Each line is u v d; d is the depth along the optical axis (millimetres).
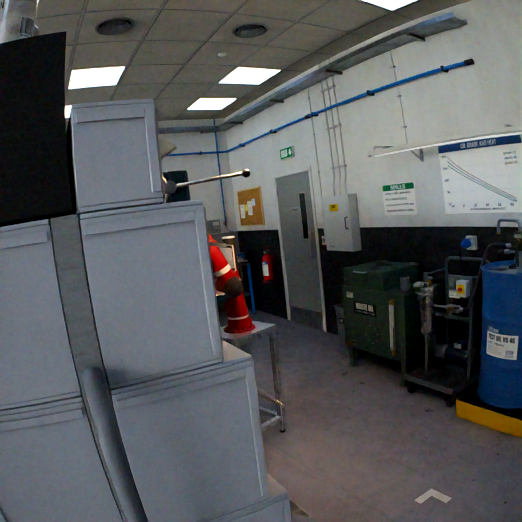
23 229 354
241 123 6156
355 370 3802
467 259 3019
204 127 6344
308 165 4909
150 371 421
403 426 2651
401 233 3781
